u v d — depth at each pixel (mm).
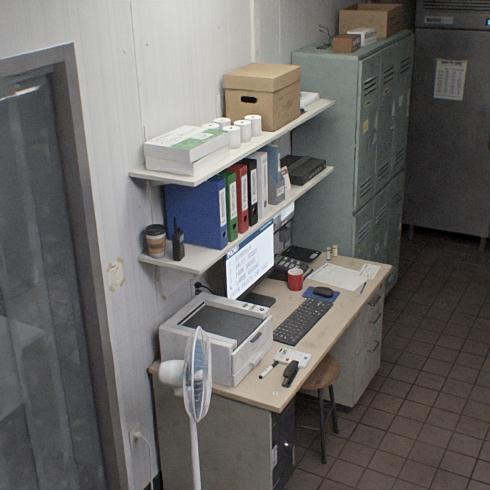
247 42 3429
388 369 4372
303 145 4013
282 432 3347
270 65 3374
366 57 3767
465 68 5226
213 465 3192
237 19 3309
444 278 5414
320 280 3822
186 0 2928
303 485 3514
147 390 3204
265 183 3219
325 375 3525
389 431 3857
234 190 2974
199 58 3089
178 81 2982
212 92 3232
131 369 3061
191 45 3018
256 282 3592
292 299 3648
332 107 3842
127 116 2727
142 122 2813
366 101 3845
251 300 3626
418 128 5564
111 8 2538
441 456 3670
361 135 3872
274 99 3163
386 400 4099
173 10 2862
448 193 5648
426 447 3734
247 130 3071
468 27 5117
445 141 5502
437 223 5788
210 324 3128
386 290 4884
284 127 3289
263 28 3543
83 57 2458
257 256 3545
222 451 3128
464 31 5133
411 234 6033
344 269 3930
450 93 5345
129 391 3078
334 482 3526
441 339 4656
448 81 5319
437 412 3988
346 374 3884
